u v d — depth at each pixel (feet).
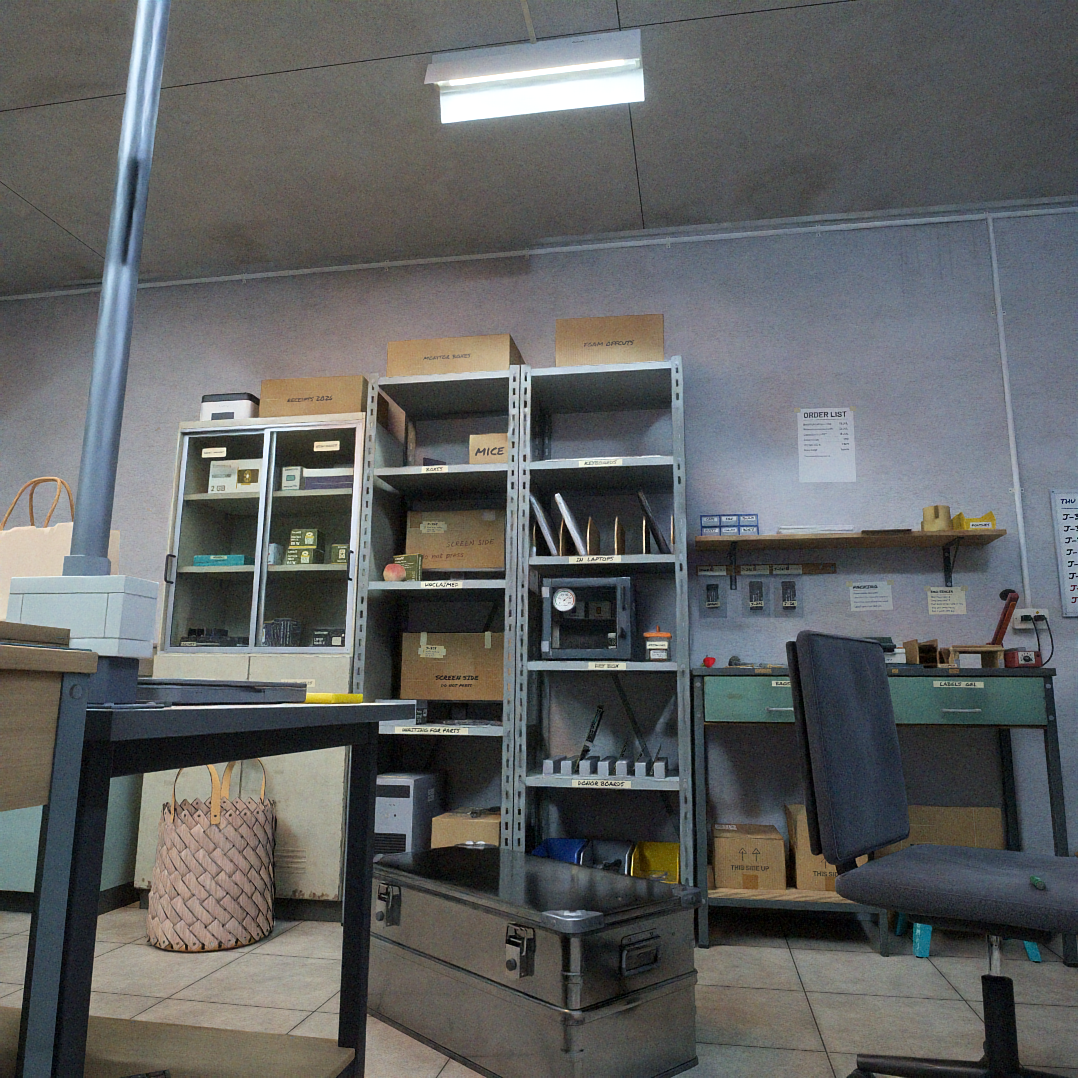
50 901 2.145
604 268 11.782
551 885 6.207
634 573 10.858
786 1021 6.633
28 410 13.050
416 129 9.681
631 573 10.865
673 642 10.662
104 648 2.448
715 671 8.993
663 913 5.748
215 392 12.513
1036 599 10.005
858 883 4.830
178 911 8.243
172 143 9.947
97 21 8.106
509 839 9.107
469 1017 5.837
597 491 11.144
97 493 2.602
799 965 8.036
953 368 10.681
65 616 2.491
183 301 12.915
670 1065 5.670
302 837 9.491
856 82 8.846
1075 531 10.031
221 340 12.663
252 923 8.495
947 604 10.164
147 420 12.632
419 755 10.962
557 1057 5.193
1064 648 9.852
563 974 5.243
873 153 10.009
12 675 2.060
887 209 11.161
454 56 8.480
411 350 10.560
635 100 8.464
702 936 8.595
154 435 12.561
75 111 9.389
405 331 12.145
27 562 3.921
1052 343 10.522
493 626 11.109
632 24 8.117
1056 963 8.091
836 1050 6.082
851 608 10.353
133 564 12.220
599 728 10.127
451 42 8.368
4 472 12.916
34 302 13.420
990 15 7.927
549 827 10.506
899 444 10.625
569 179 10.604
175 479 10.704
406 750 11.005
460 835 9.377
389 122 9.564
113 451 2.656
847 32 8.173
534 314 11.838
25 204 11.209
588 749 9.875
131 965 7.797
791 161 10.187
